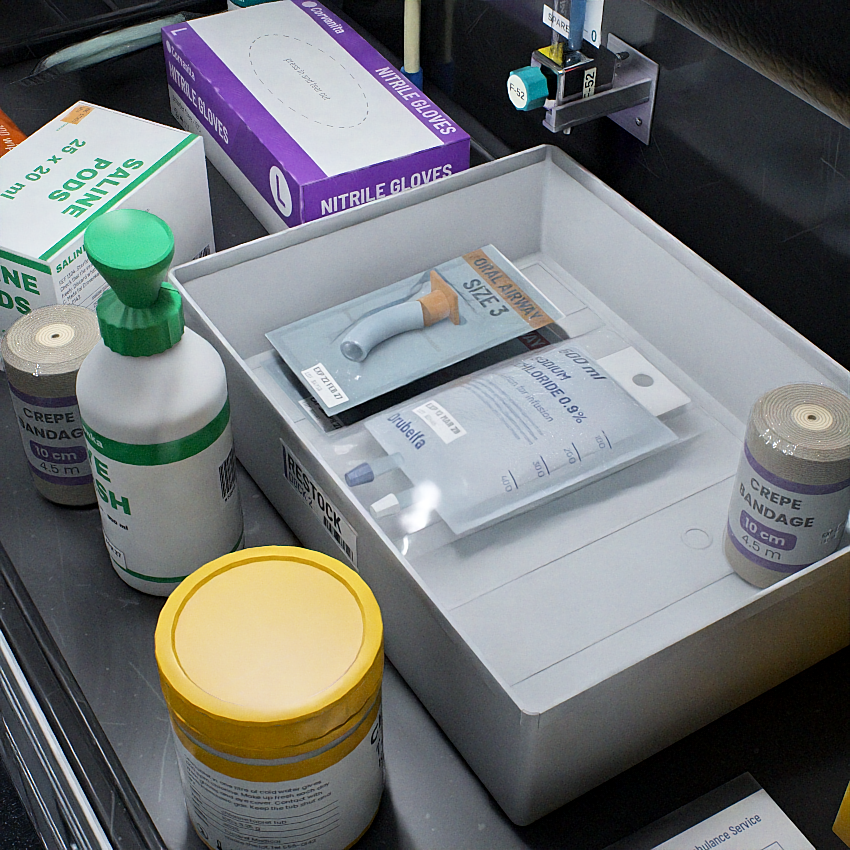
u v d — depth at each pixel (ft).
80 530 2.491
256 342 2.812
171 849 2.029
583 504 2.531
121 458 2.153
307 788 1.854
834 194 2.447
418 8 3.371
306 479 2.307
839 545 2.462
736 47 0.553
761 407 2.234
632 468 2.600
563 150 3.127
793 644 2.184
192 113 3.382
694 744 2.170
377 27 3.673
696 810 2.044
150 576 2.329
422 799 2.094
